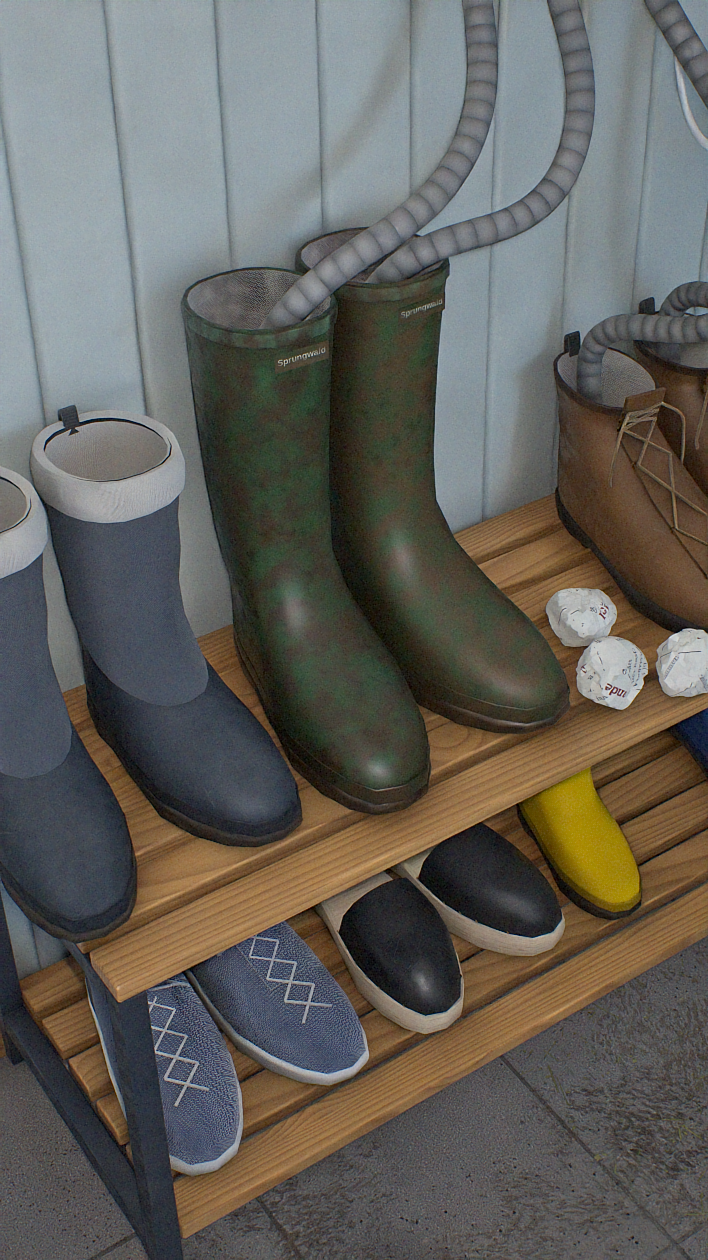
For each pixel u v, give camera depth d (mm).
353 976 1730
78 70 1298
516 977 1749
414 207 1334
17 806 1355
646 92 1642
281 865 1407
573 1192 1659
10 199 1321
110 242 1390
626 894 1783
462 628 1527
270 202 1459
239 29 1358
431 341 1456
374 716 1447
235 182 1429
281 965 1663
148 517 1356
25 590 1314
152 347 1466
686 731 1990
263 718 1556
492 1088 1759
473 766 1499
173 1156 1553
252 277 1448
